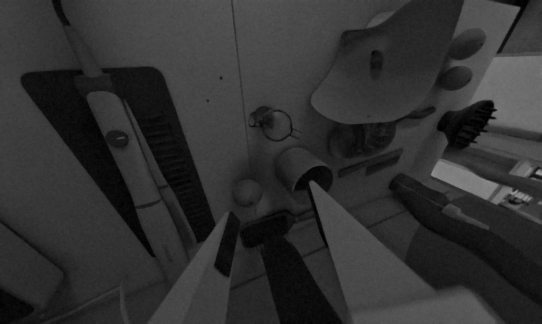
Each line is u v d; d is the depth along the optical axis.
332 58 0.275
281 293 0.209
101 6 0.161
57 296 0.280
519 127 1.032
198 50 0.204
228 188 0.313
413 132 0.463
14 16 0.146
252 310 0.321
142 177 0.195
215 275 0.072
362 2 0.253
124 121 0.178
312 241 0.429
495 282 0.355
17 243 0.212
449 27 0.198
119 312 0.311
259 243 0.395
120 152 0.182
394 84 0.245
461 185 1.903
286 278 0.220
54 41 0.160
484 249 0.245
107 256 0.281
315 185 0.085
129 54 0.183
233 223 0.095
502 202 1.769
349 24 0.260
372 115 0.250
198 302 0.060
